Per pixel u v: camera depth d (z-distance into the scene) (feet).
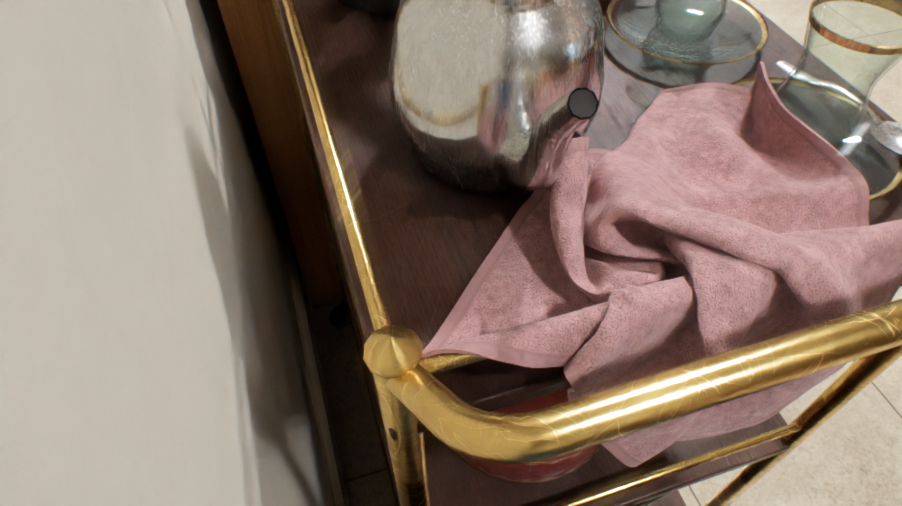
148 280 0.906
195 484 0.890
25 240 0.565
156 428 0.787
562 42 0.979
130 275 0.832
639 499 1.829
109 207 0.815
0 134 0.567
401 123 1.167
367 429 3.508
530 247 1.124
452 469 1.885
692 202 1.136
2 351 0.484
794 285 0.918
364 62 1.520
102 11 1.017
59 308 0.599
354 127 1.357
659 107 1.337
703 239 0.937
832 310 0.940
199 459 0.941
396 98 1.131
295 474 1.924
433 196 1.219
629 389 0.654
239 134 2.817
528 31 0.958
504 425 0.633
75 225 0.688
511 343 0.847
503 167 1.058
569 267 1.005
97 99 0.877
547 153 0.907
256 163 3.367
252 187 2.813
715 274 0.906
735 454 1.914
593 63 1.047
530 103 1.013
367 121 1.371
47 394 0.537
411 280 1.084
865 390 3.663
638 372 1.003
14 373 0.493
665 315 0.896
